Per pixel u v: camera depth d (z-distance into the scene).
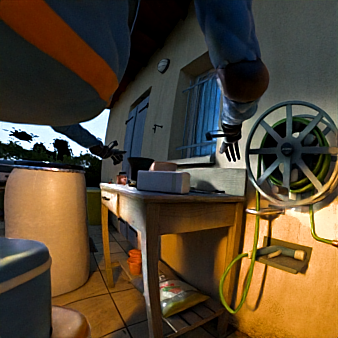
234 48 0.209
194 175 1.108
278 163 0.593
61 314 0.254
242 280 0.945
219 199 0.730
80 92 0.163
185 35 1.417
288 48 0.708
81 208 1.112
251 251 0.702
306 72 0.658
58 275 0.952
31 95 0.150
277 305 0.779
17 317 0.178
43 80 0.139
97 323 0.828
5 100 0.159
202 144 1.298
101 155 0.725
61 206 0.945
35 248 0.196
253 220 0.905
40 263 0.193
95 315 0.882
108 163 3.442
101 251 1.861
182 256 1.357
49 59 0.130
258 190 0.648
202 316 0.781
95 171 4.251
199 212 0.690
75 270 1.044
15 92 0.146
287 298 0.744
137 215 0.611
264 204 0.860
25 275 0.176
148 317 0.582
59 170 0.929
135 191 0.612
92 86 0.167
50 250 0.911
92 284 1.184
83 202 1.139
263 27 0.803
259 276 0.868
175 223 0.619
